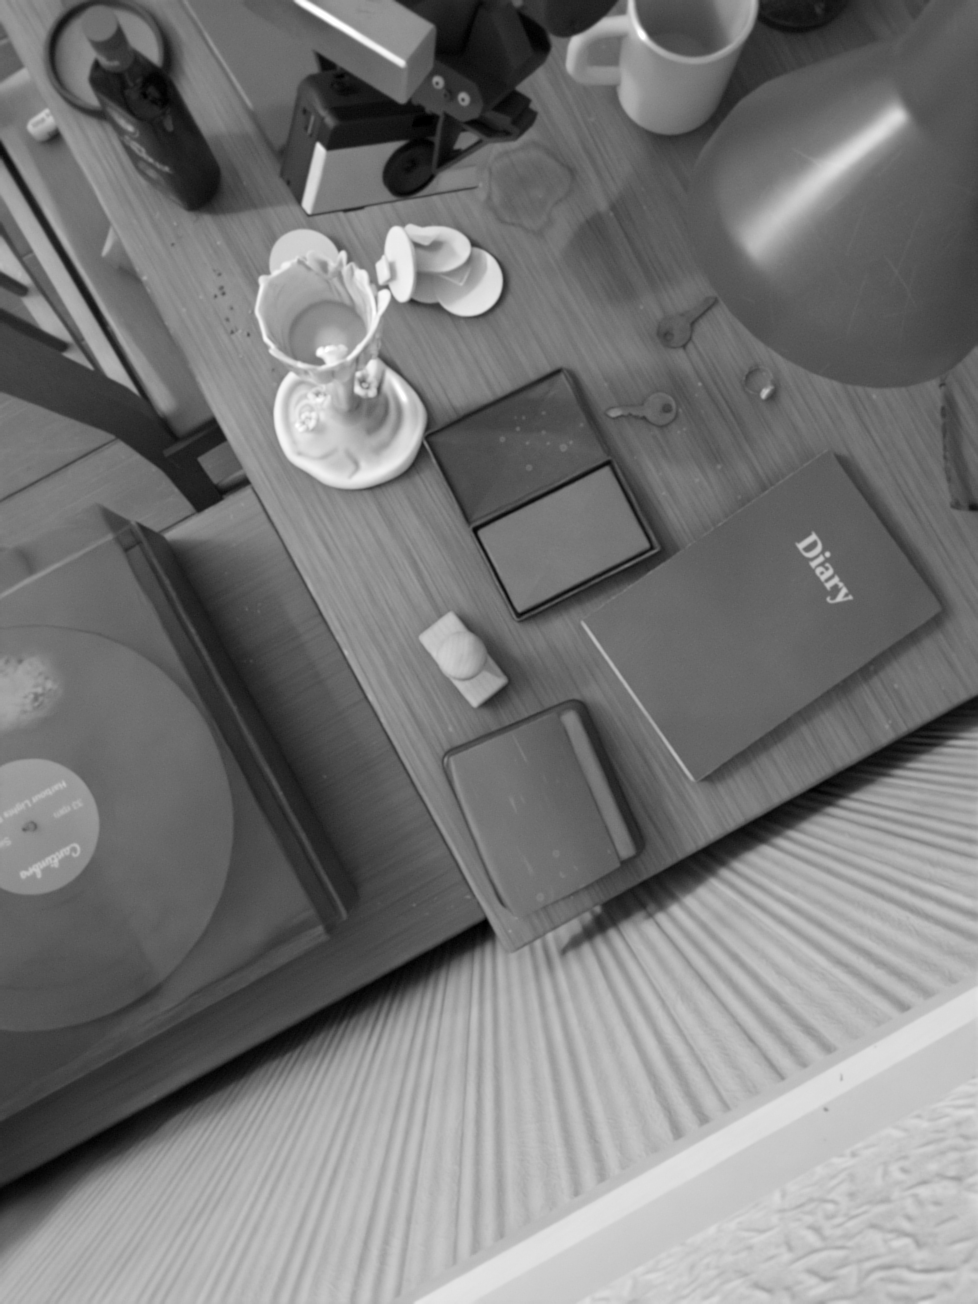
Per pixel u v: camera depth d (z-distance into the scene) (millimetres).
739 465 793
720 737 766
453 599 788
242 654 977
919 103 377
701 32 791
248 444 794
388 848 968
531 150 804
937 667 786
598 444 790
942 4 361
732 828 781
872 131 389
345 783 971
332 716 974
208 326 798
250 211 802
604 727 784
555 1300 361
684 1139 377
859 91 393
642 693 768
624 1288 354
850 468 792
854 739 783
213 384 796
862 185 395
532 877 710
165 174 744
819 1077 369
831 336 423
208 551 981
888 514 791
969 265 410
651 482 792
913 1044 366
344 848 968
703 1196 362
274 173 803
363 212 802
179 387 1099
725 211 426
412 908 966
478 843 707
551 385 792
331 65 628
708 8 765
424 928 965
